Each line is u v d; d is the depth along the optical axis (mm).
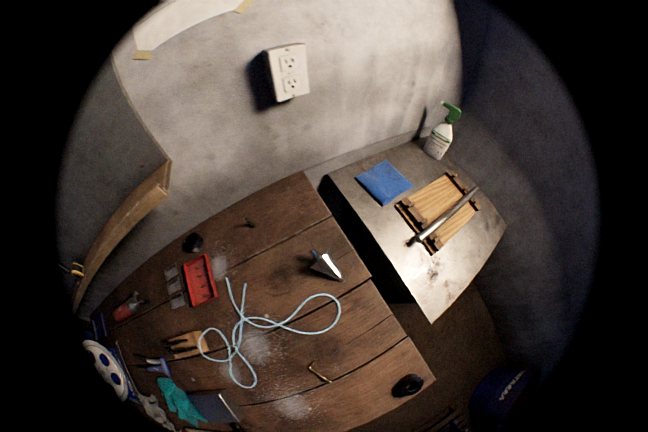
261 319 351
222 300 370
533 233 512
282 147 451
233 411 194
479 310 1021
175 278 386
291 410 239
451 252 495
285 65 230
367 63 326
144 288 355
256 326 346
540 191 409
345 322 353
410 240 520
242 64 214
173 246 433
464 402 573
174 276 389
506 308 779
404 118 588
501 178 653
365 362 307
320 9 161
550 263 381
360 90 400
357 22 208
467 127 720
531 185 461
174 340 270
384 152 694
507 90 343
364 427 634
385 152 694
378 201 585
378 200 575
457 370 796
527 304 559
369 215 562
